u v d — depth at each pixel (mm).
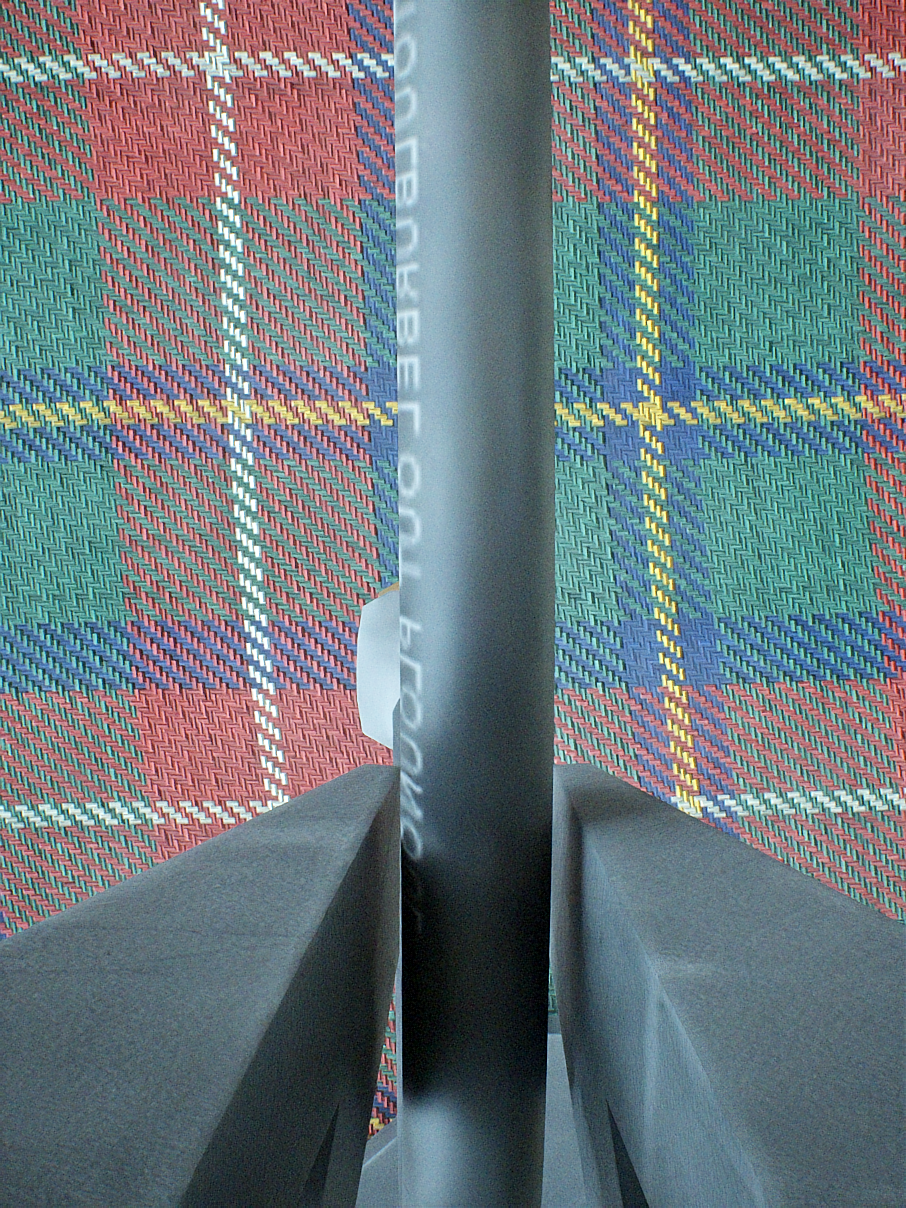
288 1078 114
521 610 129
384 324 512
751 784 528
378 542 519
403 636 131
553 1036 526
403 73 129
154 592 519
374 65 504
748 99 506
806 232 510
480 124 128
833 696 525
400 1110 215
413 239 128
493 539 128
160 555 518
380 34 503
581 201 509
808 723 526
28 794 526
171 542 518
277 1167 113
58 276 509
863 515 519
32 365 512
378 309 511
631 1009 121
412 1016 138
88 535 517
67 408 513
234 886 124
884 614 523
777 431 516
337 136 506
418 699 131
